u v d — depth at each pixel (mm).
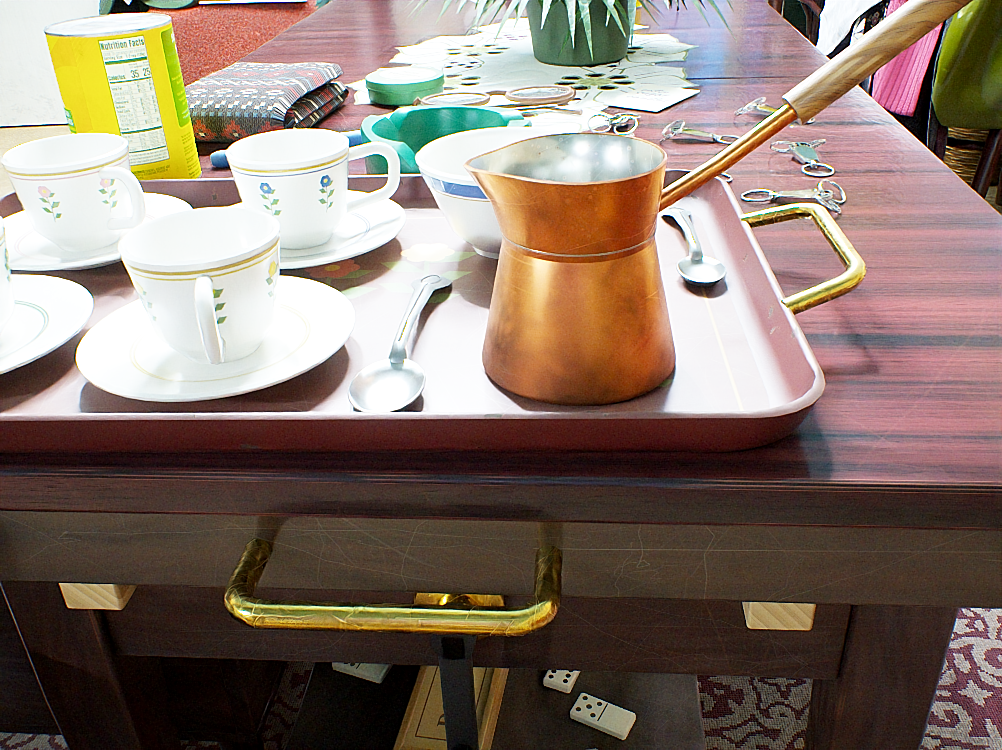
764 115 722
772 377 364
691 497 320
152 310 363
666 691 776
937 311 421
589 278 336
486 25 1126
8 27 3065
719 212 510
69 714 584
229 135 687
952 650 1023
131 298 457
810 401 319
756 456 329
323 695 786
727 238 481
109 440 335
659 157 347
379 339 409
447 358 391
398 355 378
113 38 558
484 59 945
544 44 898
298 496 334
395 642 538
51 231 482
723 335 399
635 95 783
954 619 489
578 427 319
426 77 794
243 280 358
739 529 333
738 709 965
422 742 705
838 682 526
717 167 350
